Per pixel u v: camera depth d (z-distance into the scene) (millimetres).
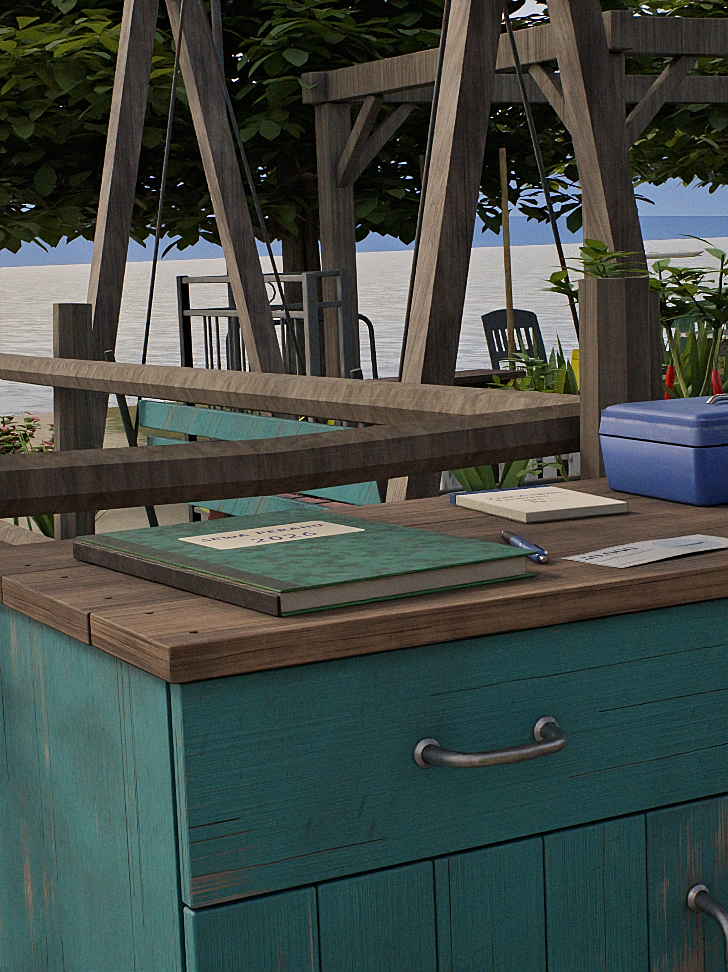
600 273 2338
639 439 1785
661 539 1455
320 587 1234
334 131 7868
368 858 1233
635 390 1986
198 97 4531
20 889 1499
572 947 1321
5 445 5161
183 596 1308
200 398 3009
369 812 1230
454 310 3095
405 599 1260
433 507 1705
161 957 1227
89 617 1263
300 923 1213
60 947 1420
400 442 1946
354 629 1198
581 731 1307
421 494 3097
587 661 1304
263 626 1188
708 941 1381
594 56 3181
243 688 1177
